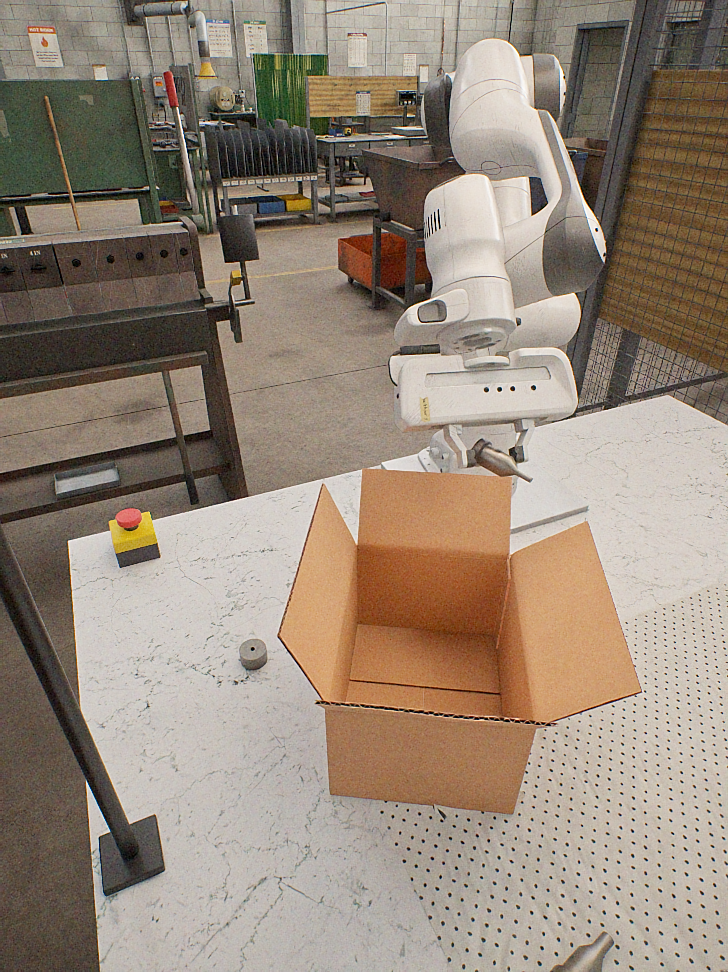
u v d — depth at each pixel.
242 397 3.533
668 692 0.815
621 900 0.612
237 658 0.864
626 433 1.395
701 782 0.713
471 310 0.633
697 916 0.600
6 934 1.343
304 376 3.773
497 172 0.814
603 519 1.130
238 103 11.420
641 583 0.989
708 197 2.207
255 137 6.812
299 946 0.581
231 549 1.060
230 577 1.002
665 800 0.695
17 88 3.569
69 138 3.792
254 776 0.720
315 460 2.964
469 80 0.803
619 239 2.607
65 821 1.544
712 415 3.344
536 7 13.288
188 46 11.100
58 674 0.473
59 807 1.573
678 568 1.019
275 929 0.592
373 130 10.216
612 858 0.644
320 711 0.793
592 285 2.734
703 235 2.258
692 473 1.257
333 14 11.781
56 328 1.920
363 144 7.180
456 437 0.645
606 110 8.956
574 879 0.628
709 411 3.383
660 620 0.922
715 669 0.847
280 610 0.941
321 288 5.281
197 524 1.118
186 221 2.103
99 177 3.963
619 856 0.646
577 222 0.660
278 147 7.032
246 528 1.109
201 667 0.851
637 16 2.233
